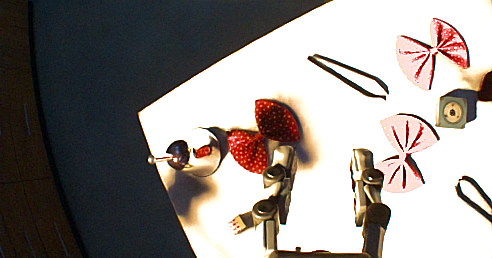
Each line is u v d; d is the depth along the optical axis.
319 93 0.421
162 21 1.503
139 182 1.524
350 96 0.410
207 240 0.464
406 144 0.380
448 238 0.366
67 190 1.710
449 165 0.371
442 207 0.371
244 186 0.448
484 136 0.357
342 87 0.413
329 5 0.419
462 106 0.334
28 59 1.733
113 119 1.581
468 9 0.362
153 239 1.501
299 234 0.425
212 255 0.461
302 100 0.427
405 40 0.381
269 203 0.151
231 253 0.452
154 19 1.519
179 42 1.469
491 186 0.351
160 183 1.486
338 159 0.413
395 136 0.386
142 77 1.528
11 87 1.514
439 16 0.376
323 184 0.417
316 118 0.422
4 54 1.505
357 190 0.157
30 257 1.194
